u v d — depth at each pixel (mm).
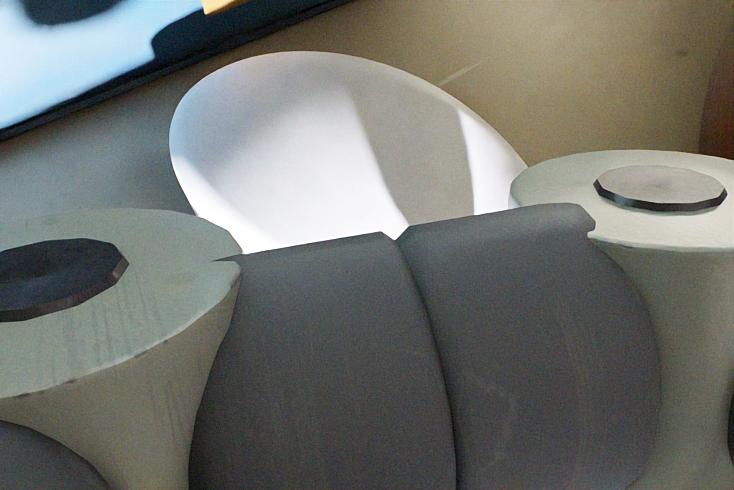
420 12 187
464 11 188
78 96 163
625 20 190
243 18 168
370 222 131
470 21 187
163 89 174
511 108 179
